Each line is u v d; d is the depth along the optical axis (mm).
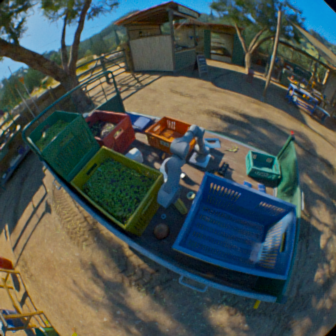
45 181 1976
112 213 725
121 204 756
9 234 1291
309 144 1934
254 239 639
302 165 1659
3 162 2035
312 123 2426
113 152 888
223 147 1220
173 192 651
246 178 1003
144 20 3562
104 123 1377
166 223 873
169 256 741
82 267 1158
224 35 6733
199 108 2765
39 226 1454
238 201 650
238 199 639
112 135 1059
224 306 815
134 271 1158
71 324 628
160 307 898
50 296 827
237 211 732
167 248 773
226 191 643
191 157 1156
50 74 2193
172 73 4575
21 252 1139
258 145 2013
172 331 698
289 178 742
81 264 1181
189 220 518
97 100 3712
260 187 925
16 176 2188
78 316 736
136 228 790
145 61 4694
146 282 1081
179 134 1346
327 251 717
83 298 913
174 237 812
